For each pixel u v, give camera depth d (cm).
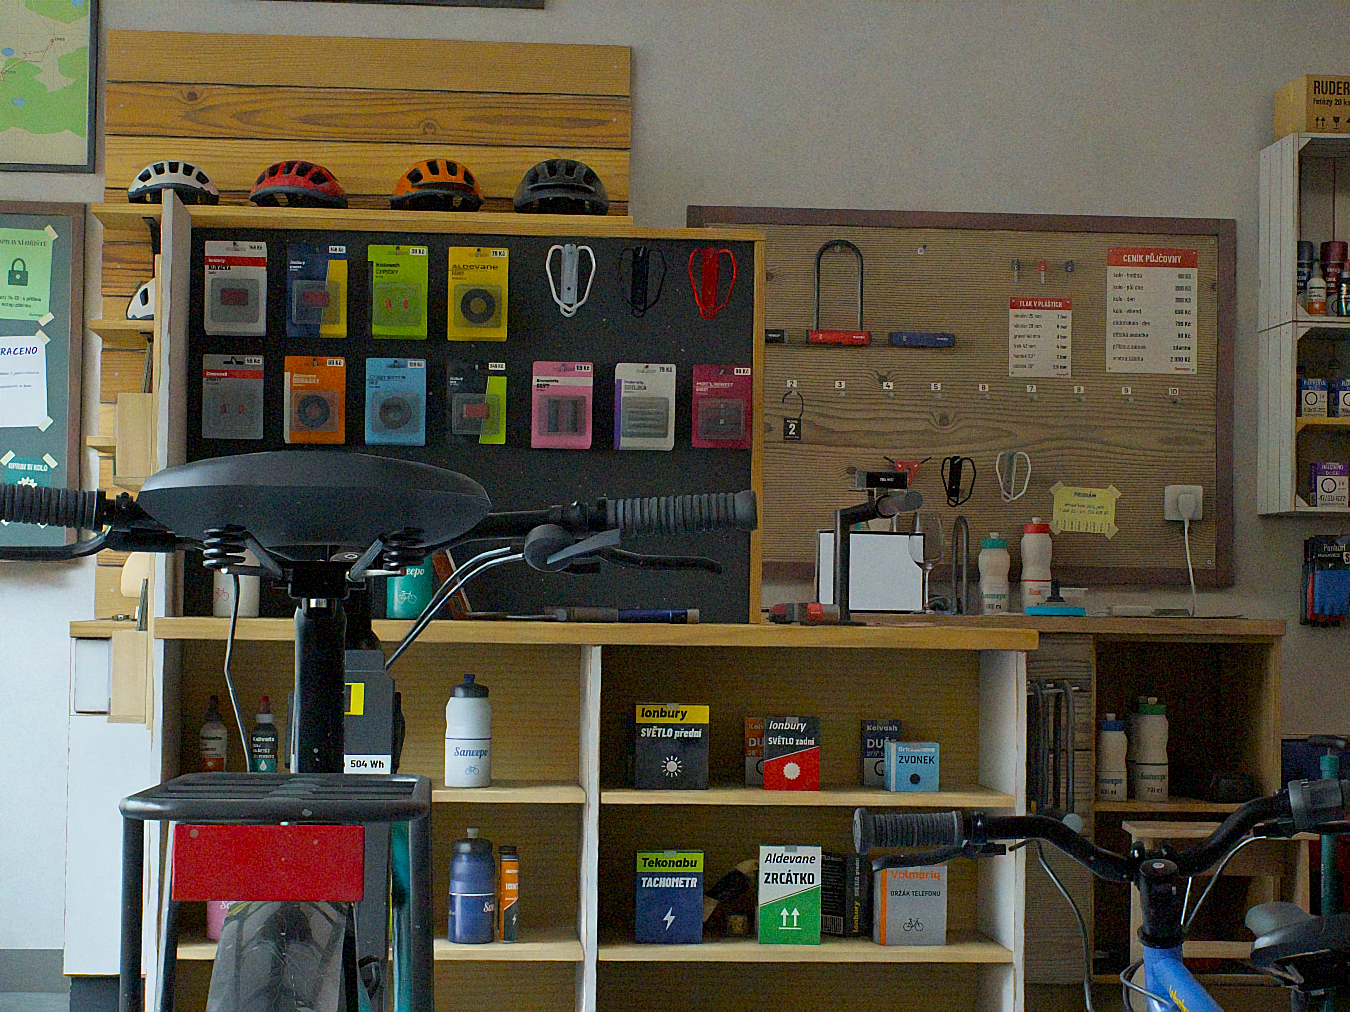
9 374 667.5
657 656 492.7
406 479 165.2
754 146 684.9
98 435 668.1
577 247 493.8
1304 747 687.2
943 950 464.2
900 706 495.9
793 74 686.3
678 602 493.1
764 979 492.3
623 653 492.3
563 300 490.5
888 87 688.0
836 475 681.5
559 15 682.1
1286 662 691.2
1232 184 694.1
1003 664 476.3
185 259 479.5
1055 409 686.4
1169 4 694.3
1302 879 600.6
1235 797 645.3
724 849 492.5
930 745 471.8
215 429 480.2
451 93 677.7
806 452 681.1
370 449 489.7
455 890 464.1
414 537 172.7
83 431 669.7
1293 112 678.0
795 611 473.6
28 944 664.8
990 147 689.6
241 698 486.7
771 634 460.7
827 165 686.2
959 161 688.8
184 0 675.0
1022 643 464.0
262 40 674.4
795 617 473.5
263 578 487.5
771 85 685.7
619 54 681.1
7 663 666.5
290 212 643.5
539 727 490.7
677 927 468.4
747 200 684.3
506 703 490.3
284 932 137.9
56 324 668.9
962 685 496.9
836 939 477.5
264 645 487.3
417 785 150.3
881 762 486.6
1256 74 695.5
